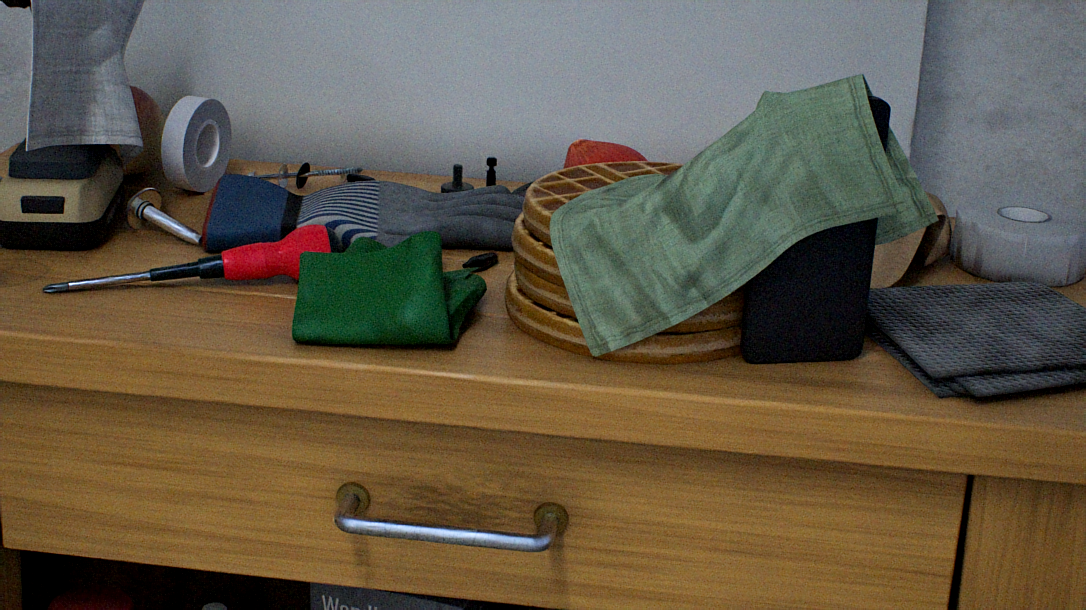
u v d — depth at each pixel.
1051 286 1.171
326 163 1.388
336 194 1.222
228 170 1.348
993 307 1.095
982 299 1.108
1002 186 1.408
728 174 0.965
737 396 0.970
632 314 0.996
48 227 1.141
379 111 1.367
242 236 1.159
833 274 1.004
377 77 1.357
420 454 1.026
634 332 0.998
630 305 0.995
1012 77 1.376
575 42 1.326
